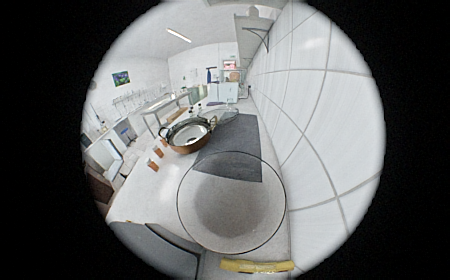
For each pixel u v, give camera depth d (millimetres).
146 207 102
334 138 65
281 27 99
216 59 2576
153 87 2196
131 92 1233
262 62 431
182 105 3840
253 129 415
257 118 523
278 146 279
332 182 54
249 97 1012
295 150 175
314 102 105
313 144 114
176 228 92
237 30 224
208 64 2731
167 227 85
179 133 352
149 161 178
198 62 2634
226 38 1680
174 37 930
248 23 155
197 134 376
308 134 130
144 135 1783
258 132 396
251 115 546
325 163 77
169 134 291
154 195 142
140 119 1654
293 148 186
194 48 2119
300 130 161
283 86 226
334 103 59
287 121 222
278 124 288
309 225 54
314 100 104
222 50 2280
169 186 180
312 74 89
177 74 2937
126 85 931
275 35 158
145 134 1826
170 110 3274
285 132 234
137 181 152
